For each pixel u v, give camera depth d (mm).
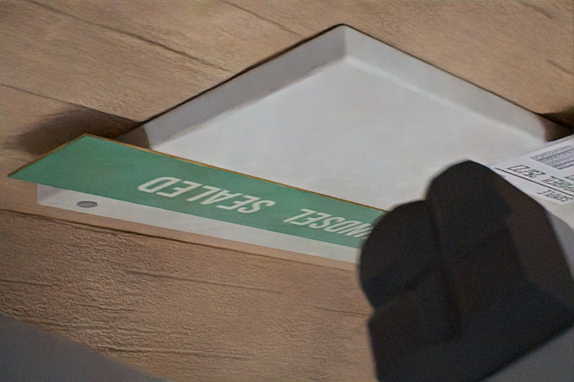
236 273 464
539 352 79
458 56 272
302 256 493
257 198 346
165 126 291
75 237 399
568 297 77
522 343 79
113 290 405
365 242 91
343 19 245
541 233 83
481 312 76
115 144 283
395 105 273
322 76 250
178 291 432
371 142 302
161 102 288
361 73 250
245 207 356
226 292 455
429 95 269
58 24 236
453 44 264
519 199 85
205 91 282
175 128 287
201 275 446
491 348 79
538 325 78
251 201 349
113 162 298
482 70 282
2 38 241
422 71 269
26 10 229
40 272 381
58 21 235
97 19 235
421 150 313
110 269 407
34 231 384
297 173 326
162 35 246
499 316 76
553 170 340
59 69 261
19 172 301
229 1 232
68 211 388
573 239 89
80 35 243
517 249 76
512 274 75
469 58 274
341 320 513
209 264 452
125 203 345
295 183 337
